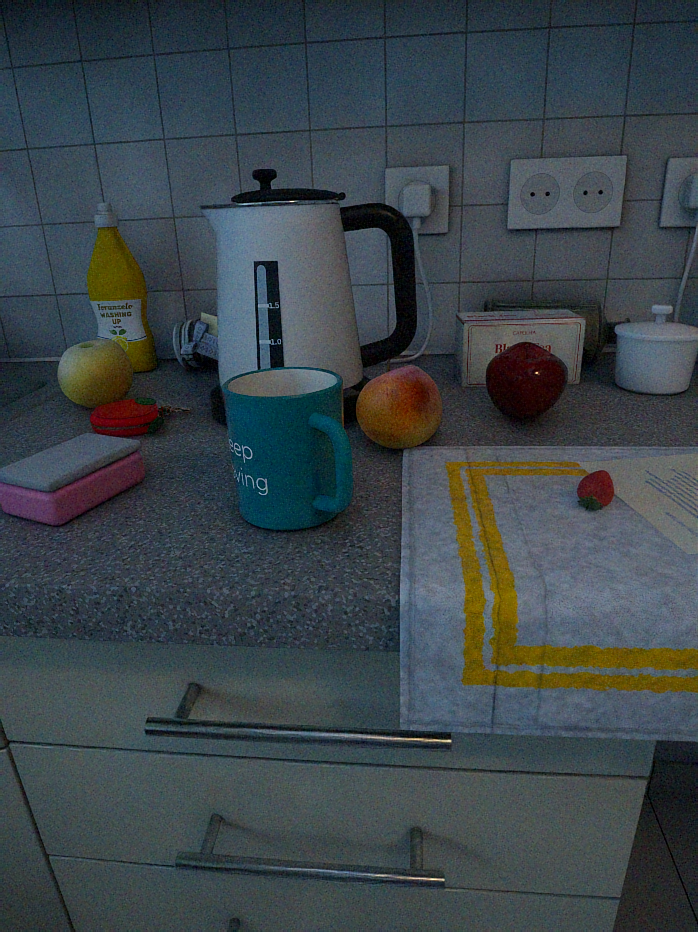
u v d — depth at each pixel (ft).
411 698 1.191
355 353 2.103
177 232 2.876
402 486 1.577
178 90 2.644
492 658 1.139
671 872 3.440
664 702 1.136
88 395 2.274
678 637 1.087
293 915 1.759
